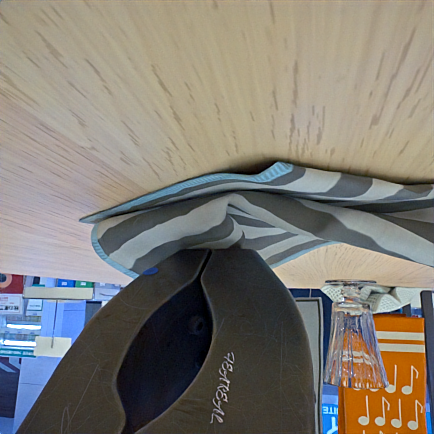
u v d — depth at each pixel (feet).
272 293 0.375
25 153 0.337
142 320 0.355
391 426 3.174
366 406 3.228
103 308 0.379
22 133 0.296
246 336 0.322
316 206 0.393
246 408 0.266
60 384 0.302
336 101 0.238
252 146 0.310
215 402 0.273
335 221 0.382
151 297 0.388
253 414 0.262
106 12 0.169
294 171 0.328
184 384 0.441
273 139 0.296
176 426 0.261
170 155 0.333
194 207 0.425
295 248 0.621
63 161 0.354
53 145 0.318
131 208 0.514
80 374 0.308
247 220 0.490
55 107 0.254
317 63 0.201
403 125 0.268
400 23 0.171
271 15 0.168
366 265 1.215
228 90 0.229
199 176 0.388
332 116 0.257
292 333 0.319
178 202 0.455
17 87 0.231
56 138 0.304
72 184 0.425
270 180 0.334
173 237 0.465
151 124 0.275
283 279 2.032
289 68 0.206
